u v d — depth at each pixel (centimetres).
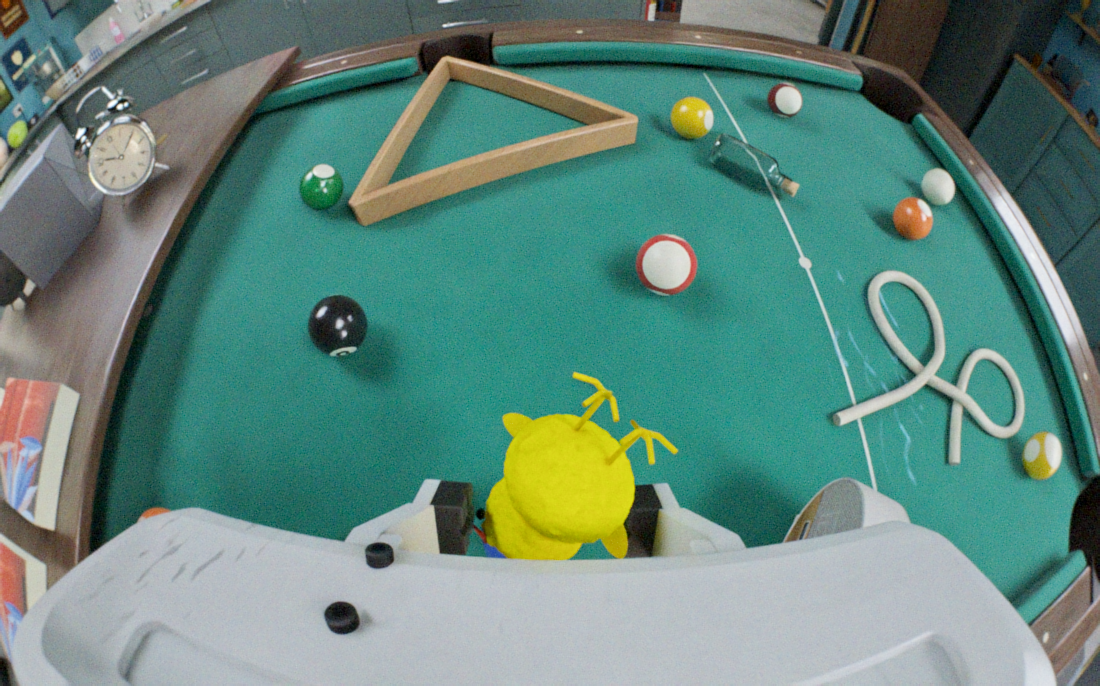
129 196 38.5
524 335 34.1
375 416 31.0
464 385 32.1
